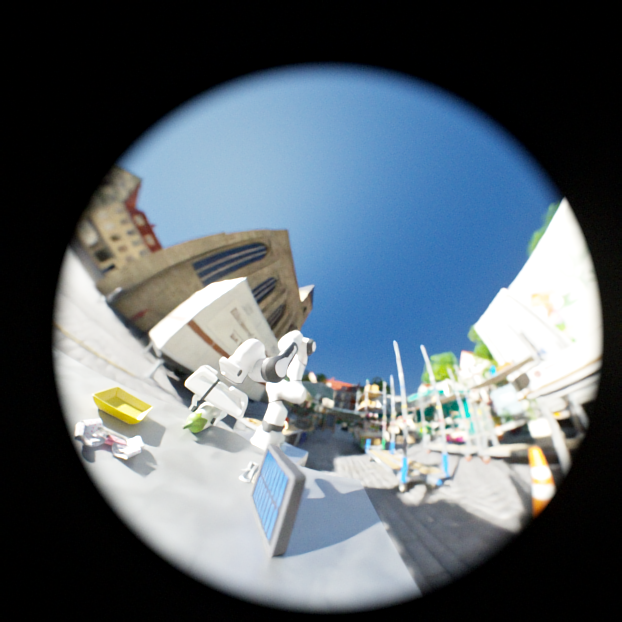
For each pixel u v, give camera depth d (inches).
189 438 4.14
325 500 4.00
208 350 61.15
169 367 61.62
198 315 51.09
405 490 17.82
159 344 30.67
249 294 93.56
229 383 80.79
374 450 57.87
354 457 59.40
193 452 3.29
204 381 8.49
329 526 1.97
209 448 4.72
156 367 27.95
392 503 14.08
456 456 38.26
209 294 71.73
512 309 26.59
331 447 78.05
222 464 4.03
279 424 17.70
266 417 17.83
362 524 2.06
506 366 25.15
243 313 90.78
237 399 9.87
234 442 7.84
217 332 67.38
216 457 4.31
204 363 58.03
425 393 152.87
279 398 21.31
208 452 4.26
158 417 3.21
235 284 75.10
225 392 9.45
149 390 17.81
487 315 48.01
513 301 25.16
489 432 29.08
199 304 59.33
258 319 112.76
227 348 78.38
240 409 9.35
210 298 63.21
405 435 31.22
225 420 49.43
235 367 9.79
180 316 50.96
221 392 9.15
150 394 16.87
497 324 39.24
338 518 2.53
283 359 15.67
